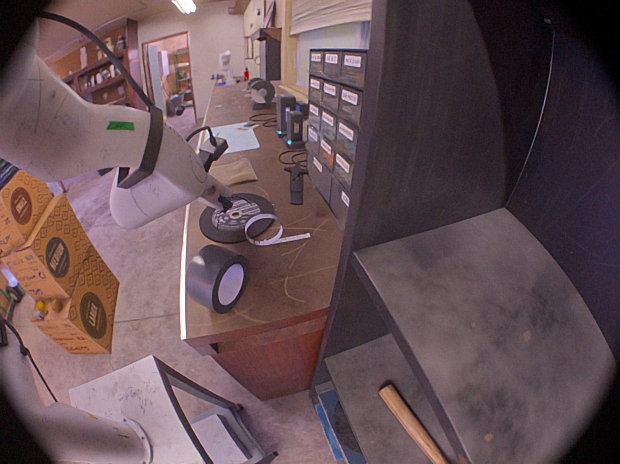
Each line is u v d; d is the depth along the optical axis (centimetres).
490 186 25.4
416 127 16.1
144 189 22.2
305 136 94.8
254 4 196.8
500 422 9.4
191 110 546.0
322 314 44.3
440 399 12.4
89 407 23.4
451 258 22.9
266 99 140.6
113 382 30.3
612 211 10.3
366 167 17.3
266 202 65.4
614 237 10.2
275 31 131.9
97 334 94.0
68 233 87.2
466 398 11.9
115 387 29.6
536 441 6.1
